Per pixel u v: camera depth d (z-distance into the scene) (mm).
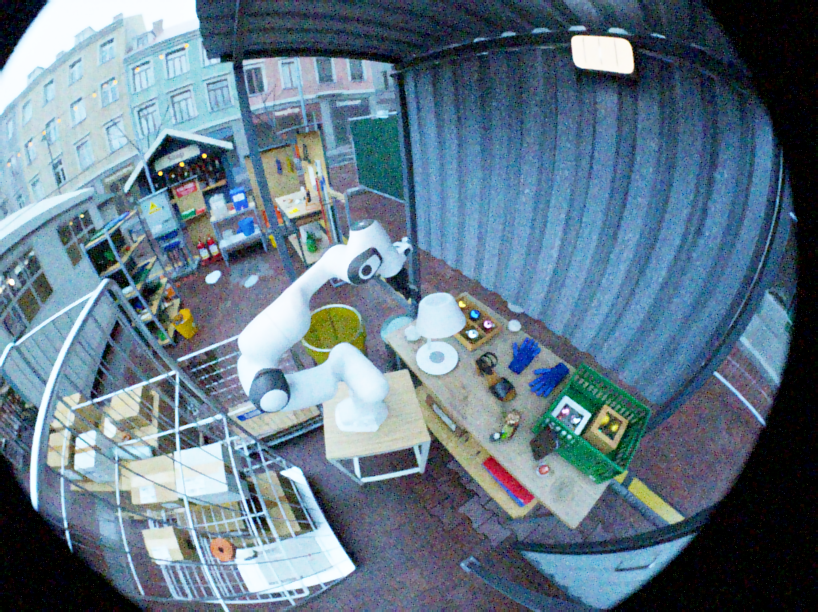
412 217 1712
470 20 594
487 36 709
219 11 397
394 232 4247
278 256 4019
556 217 828
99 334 2109
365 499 1132
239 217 6339
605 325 745
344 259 649
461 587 496
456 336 1183
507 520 810
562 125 650
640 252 553
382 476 1177
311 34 756
